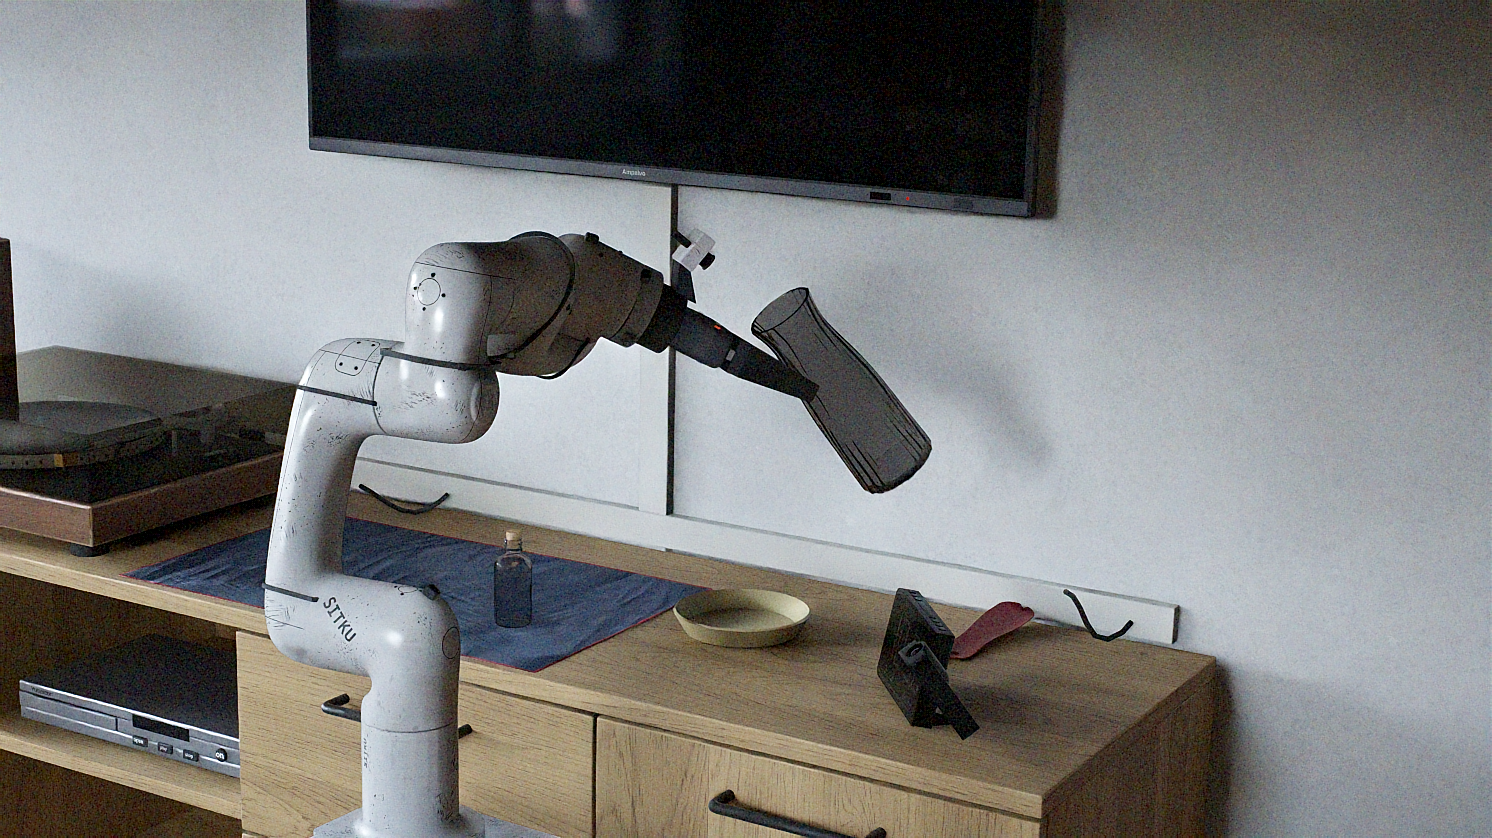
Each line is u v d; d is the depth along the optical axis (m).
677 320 2.041
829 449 2.520
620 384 2.652
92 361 3.106
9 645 2.725
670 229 2.557
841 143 2.371
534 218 2.672
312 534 1.857
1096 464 2.355
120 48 2.971
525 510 2.738
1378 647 2.234
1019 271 2.360
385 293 2.812
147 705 2.608
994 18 2.256
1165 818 2.227
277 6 2.818
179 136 2.945
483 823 1.882
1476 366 2.134
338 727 2.340
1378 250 2.162
